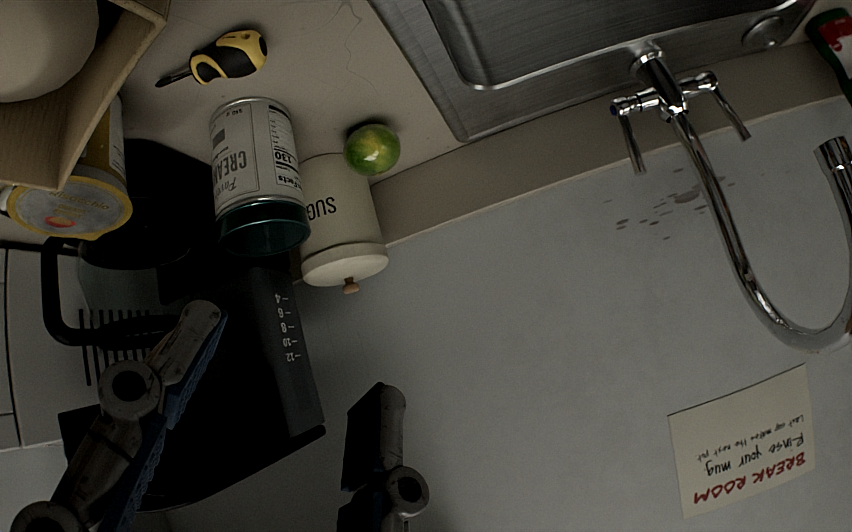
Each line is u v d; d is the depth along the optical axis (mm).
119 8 124
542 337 446
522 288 459
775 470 313
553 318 442
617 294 415
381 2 220
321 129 361
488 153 467
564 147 431
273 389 356
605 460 404
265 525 595
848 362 283
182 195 325
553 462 428
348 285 424
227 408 288
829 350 173
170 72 218
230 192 261
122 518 52
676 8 288
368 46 265
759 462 324
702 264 377
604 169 420
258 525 602
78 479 52
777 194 338
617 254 418
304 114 328
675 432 374
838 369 289
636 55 333
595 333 422
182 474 220
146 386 72
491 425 461
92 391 365
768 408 328
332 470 545
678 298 386
